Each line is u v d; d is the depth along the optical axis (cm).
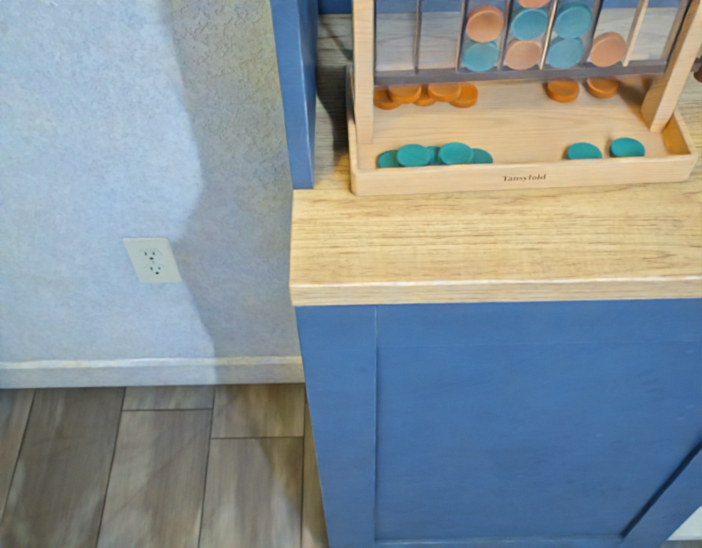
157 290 129.1
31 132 99.7
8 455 145.7
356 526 111.9
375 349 70.9
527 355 73.8
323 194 67.9
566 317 67.0
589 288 62.9
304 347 70.4
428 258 63.5
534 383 78.4
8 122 98.3
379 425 86.0
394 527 115.0
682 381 78.6
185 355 146.7
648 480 100.9
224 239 118.3
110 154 103.1
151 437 147.5
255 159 104.3
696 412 84.5
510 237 64.7
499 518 112.4
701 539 134.8
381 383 77.9
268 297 131.2
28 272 124.4
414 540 119.2
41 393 153.4
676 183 68.1
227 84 93.8
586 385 79.0
